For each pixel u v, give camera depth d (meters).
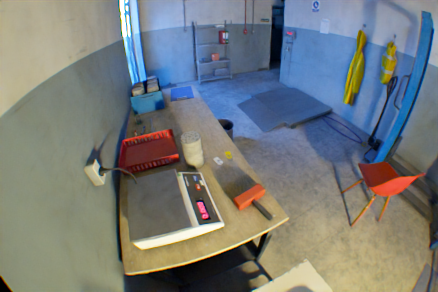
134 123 1.192
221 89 4.040
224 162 0.894
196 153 0.799
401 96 1.794
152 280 0.521
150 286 0.462
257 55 5.143
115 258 0.369
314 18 2.949
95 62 0.728
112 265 0.325
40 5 0.207
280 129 2.650
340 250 1.001
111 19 1.039
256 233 0.551
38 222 0.135
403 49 1.600
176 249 0.471
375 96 2.222
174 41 3.881
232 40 4.565
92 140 0.578
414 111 1.622
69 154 0.373
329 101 3.166
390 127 2.038
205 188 0.689
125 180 0.725
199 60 4.144
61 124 0.361
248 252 0.971
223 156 0.935
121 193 0.652
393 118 1.972
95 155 0.571
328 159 2.033
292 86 4.110
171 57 4.031
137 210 0.492
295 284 0.424
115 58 1.159
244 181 0.784
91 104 0.635
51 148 0.283
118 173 0.783
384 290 0.510
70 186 0.324
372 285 0.606
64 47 0.398
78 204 0.329
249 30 4.640
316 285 0.402
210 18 4.008
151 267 0.387
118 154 0.877
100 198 0.488
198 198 0.620
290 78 4.110
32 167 0.184
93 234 0.330
